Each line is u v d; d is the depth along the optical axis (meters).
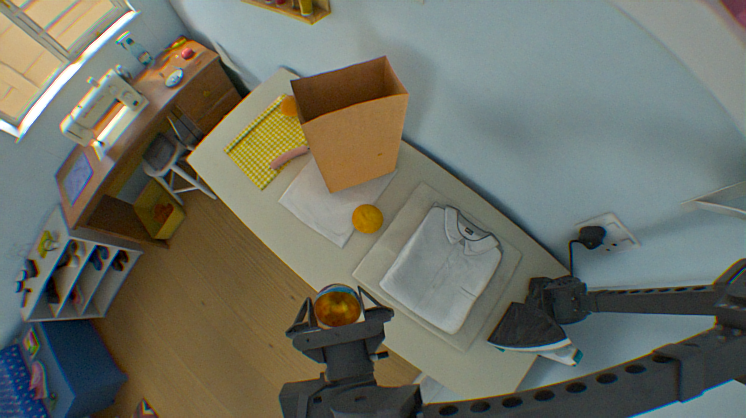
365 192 0.655
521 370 0.543
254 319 1.352
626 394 0.111
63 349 0.852
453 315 0.536
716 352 0.085
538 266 0.616
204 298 1.366
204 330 1.312
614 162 0.306
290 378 1.269
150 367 1.207
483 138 0.504
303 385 0.252
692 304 0.175
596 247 0.429
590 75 0.242
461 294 0.554
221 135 0.699
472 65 0.371
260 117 0.711
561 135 0.355
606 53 0.203
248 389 1.232
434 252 0.581
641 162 0.265
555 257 0.647
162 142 1.124
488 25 0.289
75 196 0.733
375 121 0.433
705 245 0.238
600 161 0.328
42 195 0.762
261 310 1.368
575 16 0.197
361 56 0.527
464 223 0.608
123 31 0.748
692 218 0.238
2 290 0.653
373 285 0.577
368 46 0.485
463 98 0.450
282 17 0.548
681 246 0.282
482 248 0.583
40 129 0.628
